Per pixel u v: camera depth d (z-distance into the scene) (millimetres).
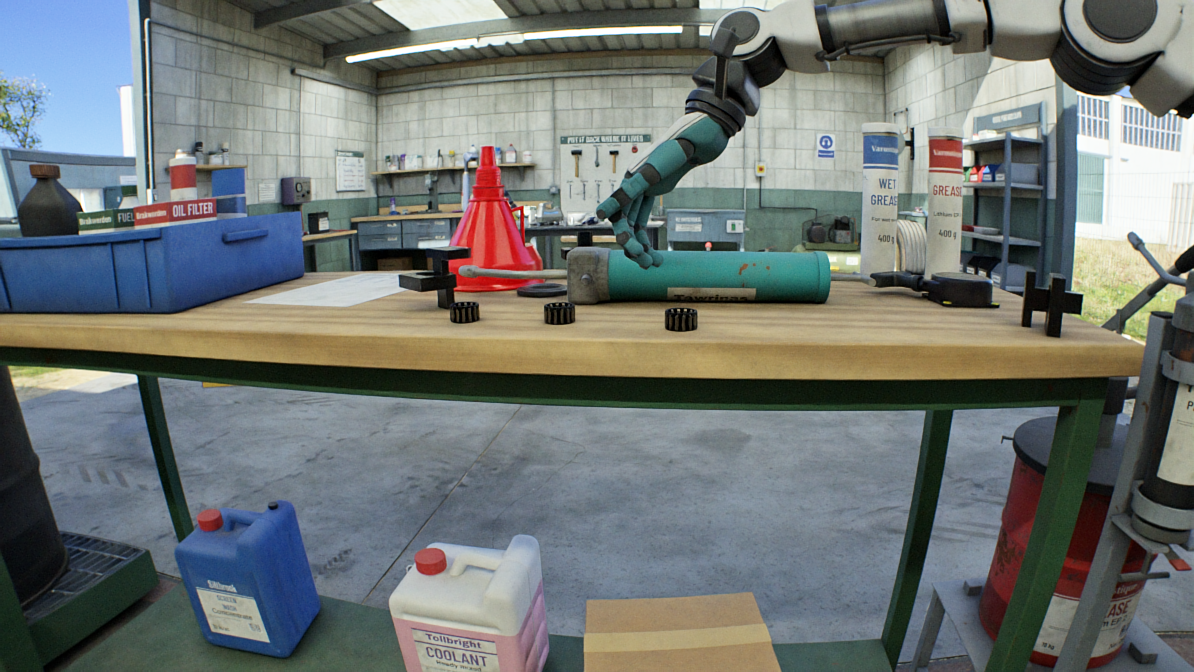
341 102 6012
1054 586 580
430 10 5002
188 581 954
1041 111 2980
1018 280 3247
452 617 895
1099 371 496
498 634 893
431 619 907
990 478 2117
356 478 2201
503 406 3069
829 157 6460
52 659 1044
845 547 1755
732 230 6144
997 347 503
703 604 997
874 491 2105
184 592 1145
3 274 678
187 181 883
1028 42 467
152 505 1787
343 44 5478
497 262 802
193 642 992
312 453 2400
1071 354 496
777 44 577
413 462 2377
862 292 789
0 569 809
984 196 3973
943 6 494
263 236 880
